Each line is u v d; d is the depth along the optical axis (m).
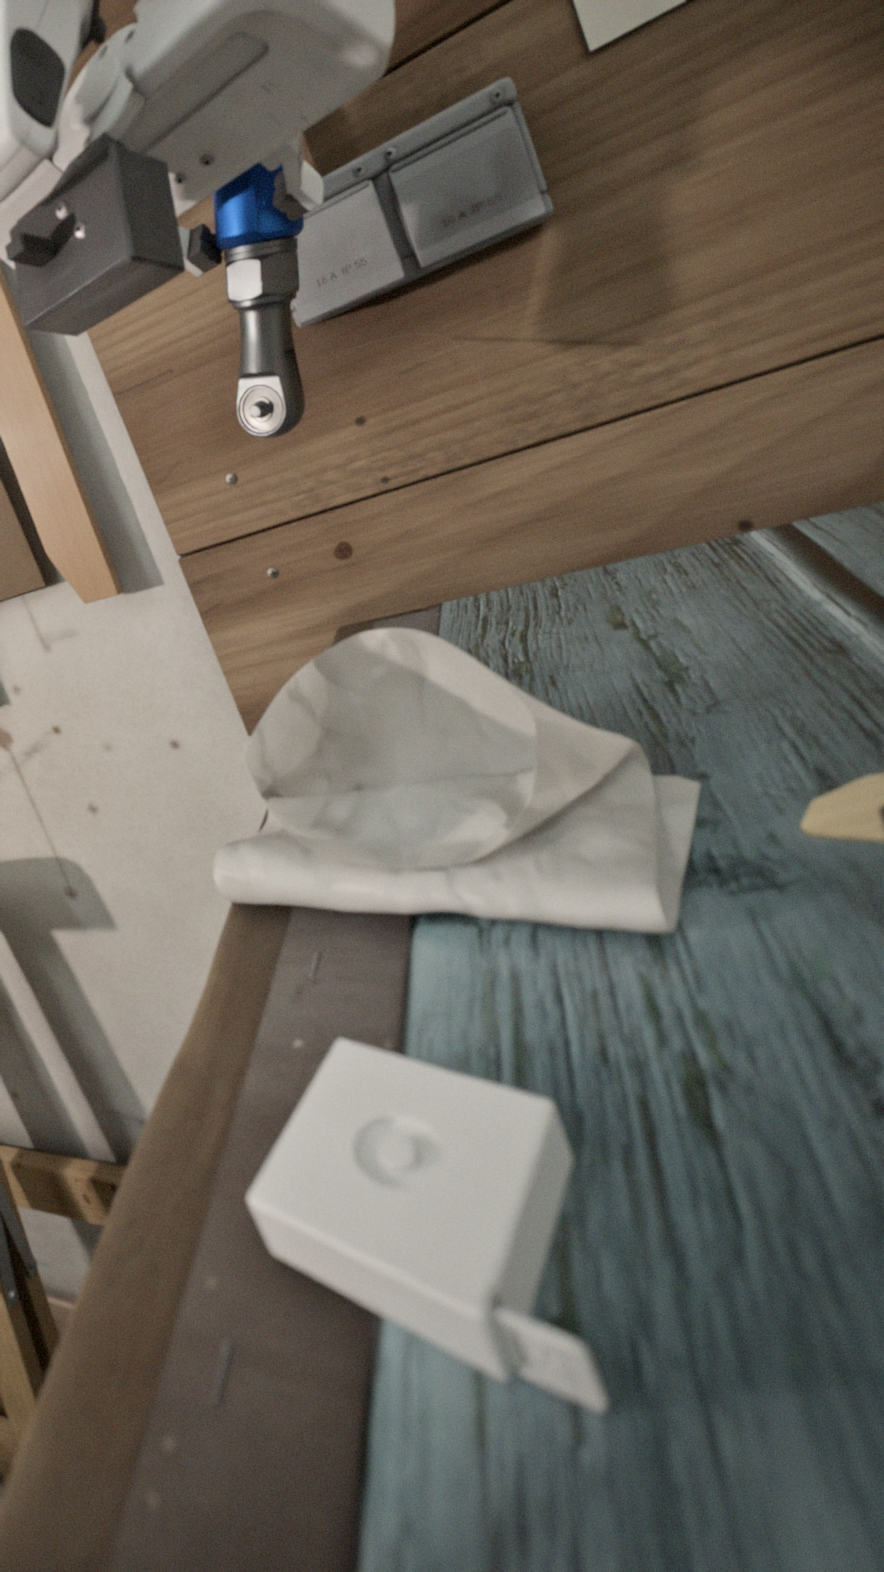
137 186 0.298
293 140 0.343
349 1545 0.134
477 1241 0.152
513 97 0.404
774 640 0.324
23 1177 0.947
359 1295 0.163
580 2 0.416
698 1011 0.192
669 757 0.283
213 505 0.598
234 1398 0.160
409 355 0.506
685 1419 0.129
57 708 0.755
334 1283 0.167
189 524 0.612
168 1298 0.185
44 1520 0.156
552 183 0.446
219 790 0.697
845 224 0.397
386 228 0.445
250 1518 0.142
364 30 0.281
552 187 0.447
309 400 0.543
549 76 0.433
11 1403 0.761
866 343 0.407
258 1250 0.185
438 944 0.245
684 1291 0.144
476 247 0.434
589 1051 0.194
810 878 0.214
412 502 0.531
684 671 0.329
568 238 0.450
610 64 0.420
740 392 0.435
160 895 0.764
